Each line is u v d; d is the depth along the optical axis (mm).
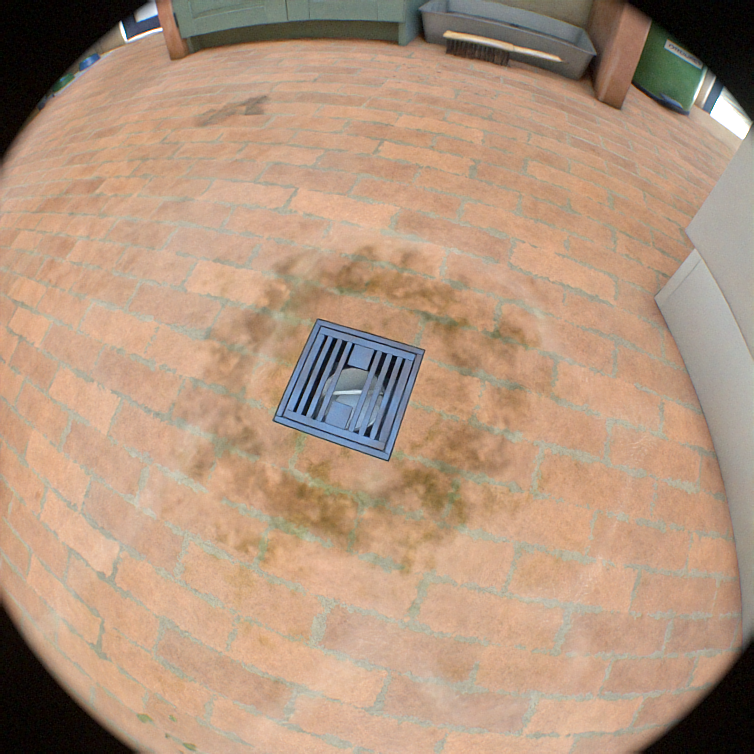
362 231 481
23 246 513
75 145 656
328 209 497
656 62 645
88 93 842
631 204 528
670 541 335
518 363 414
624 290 457
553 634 307
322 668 297
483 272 458
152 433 380
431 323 431
